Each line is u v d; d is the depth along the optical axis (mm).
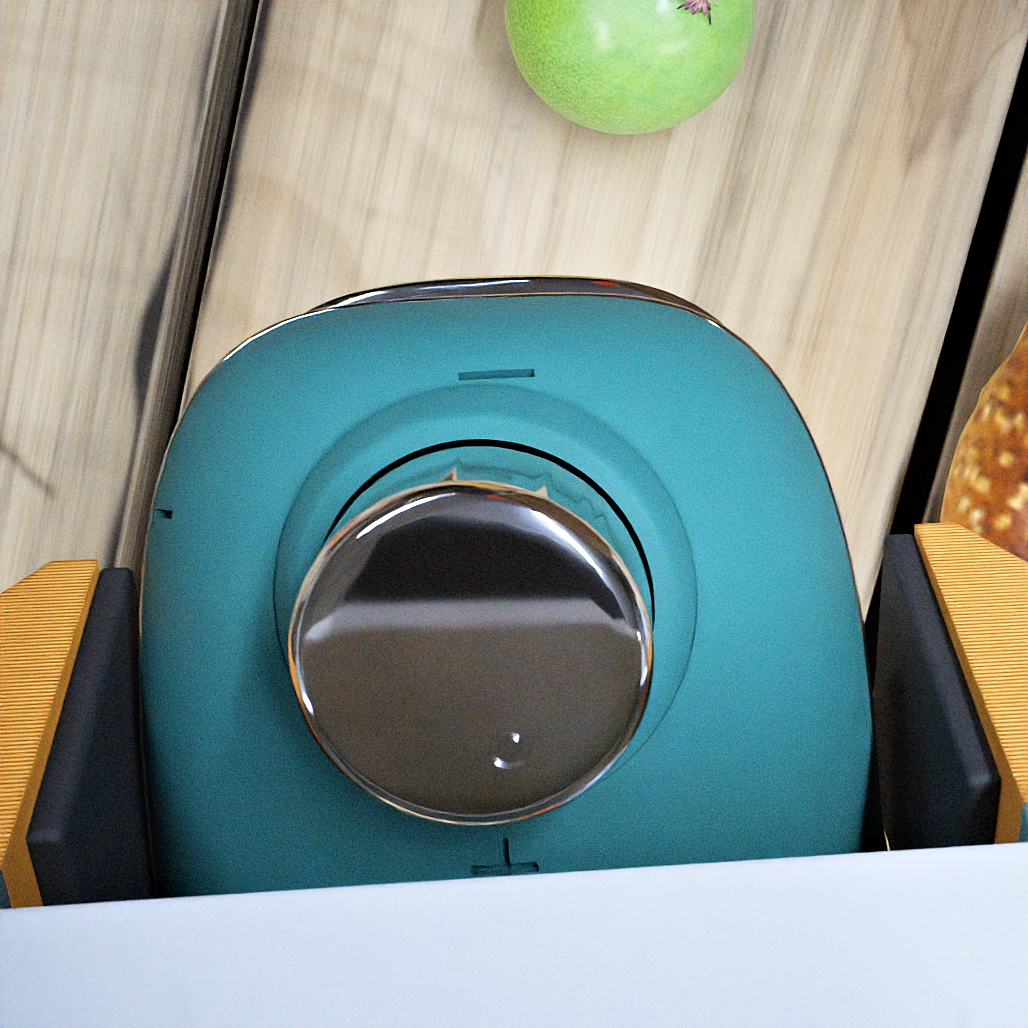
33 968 70
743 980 71
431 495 91
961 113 238
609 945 72
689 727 107
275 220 245
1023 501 222
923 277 242
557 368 104
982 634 117
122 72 242
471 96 240
